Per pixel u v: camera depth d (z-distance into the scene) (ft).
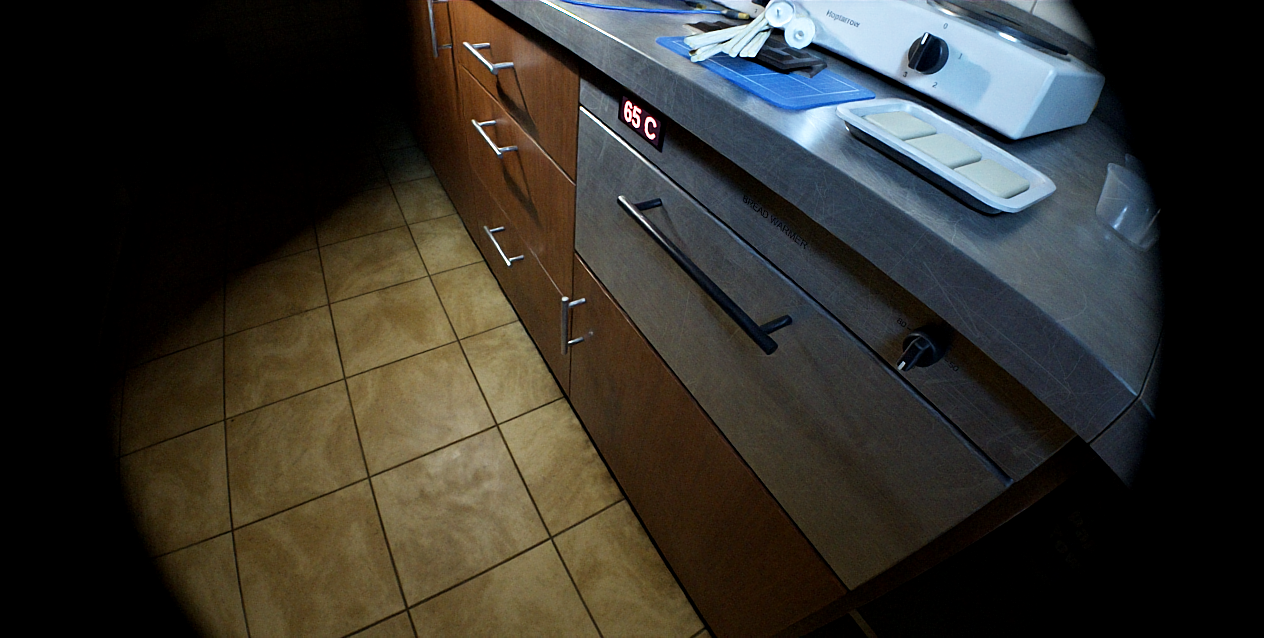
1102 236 0.905
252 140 6.605
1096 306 0.707
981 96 1.197
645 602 2.917
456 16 3.115
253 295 4.399
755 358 1.501
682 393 1.990
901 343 1.033
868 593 1.443
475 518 3.185
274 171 6.025
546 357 3.752
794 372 1.366
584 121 1.997
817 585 1.566
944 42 1.227
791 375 1.381
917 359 0.937
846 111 1.040
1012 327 0.726
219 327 4.067
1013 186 0.903
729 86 1.218
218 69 5.950
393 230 5.335
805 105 1.162
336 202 5.627
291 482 3.175
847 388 1.210
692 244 1.604
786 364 1.386
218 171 5.935
